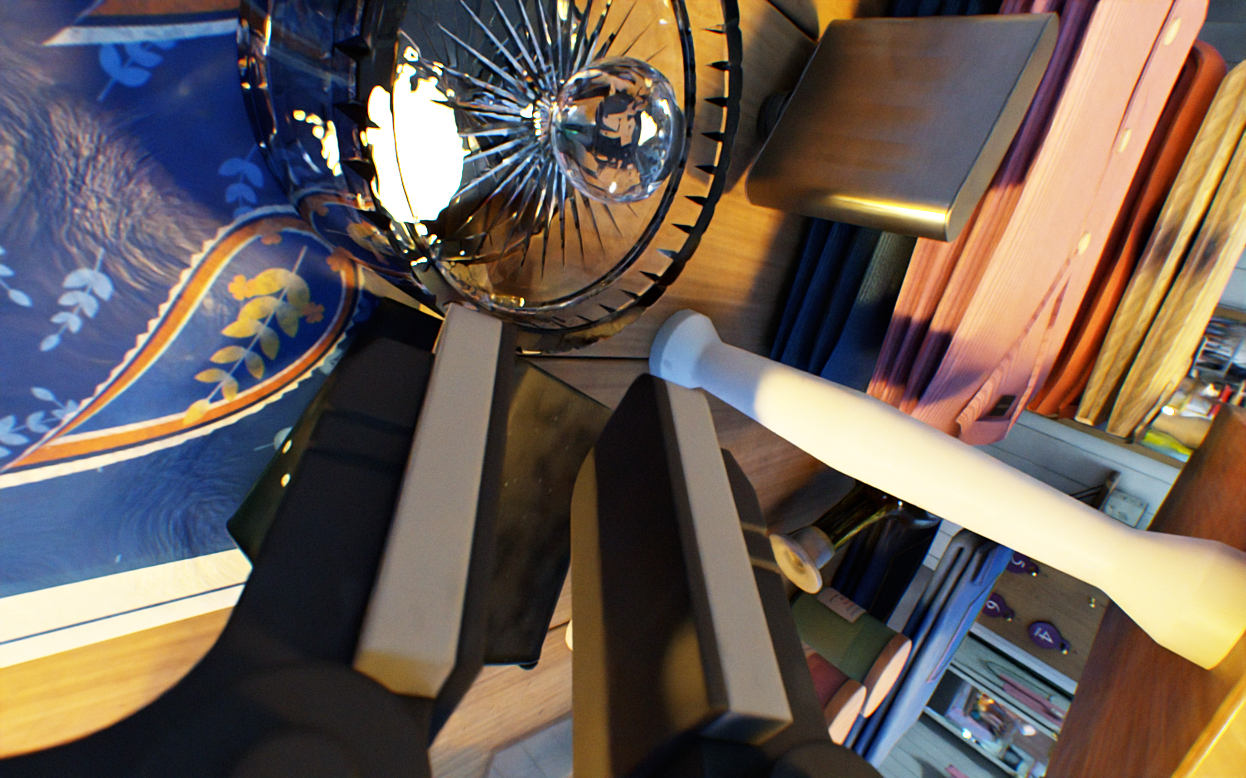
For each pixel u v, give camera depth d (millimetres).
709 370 293
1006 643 1793
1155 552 188
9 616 163
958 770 2715
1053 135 277
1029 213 287
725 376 287
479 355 55
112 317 153
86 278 147
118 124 140
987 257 298
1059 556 203
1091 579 200
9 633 165
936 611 626
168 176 150
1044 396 551
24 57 126
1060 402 569
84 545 169
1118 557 193
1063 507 205
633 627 52
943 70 244
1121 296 536
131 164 144
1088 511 203
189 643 201
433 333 169
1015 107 234
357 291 193
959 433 368
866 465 242
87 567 171
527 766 388
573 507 76
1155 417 609
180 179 152
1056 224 323
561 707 388
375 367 53
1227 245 470
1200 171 482
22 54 126
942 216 226
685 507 52
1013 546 215
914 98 248
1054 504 206
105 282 149
